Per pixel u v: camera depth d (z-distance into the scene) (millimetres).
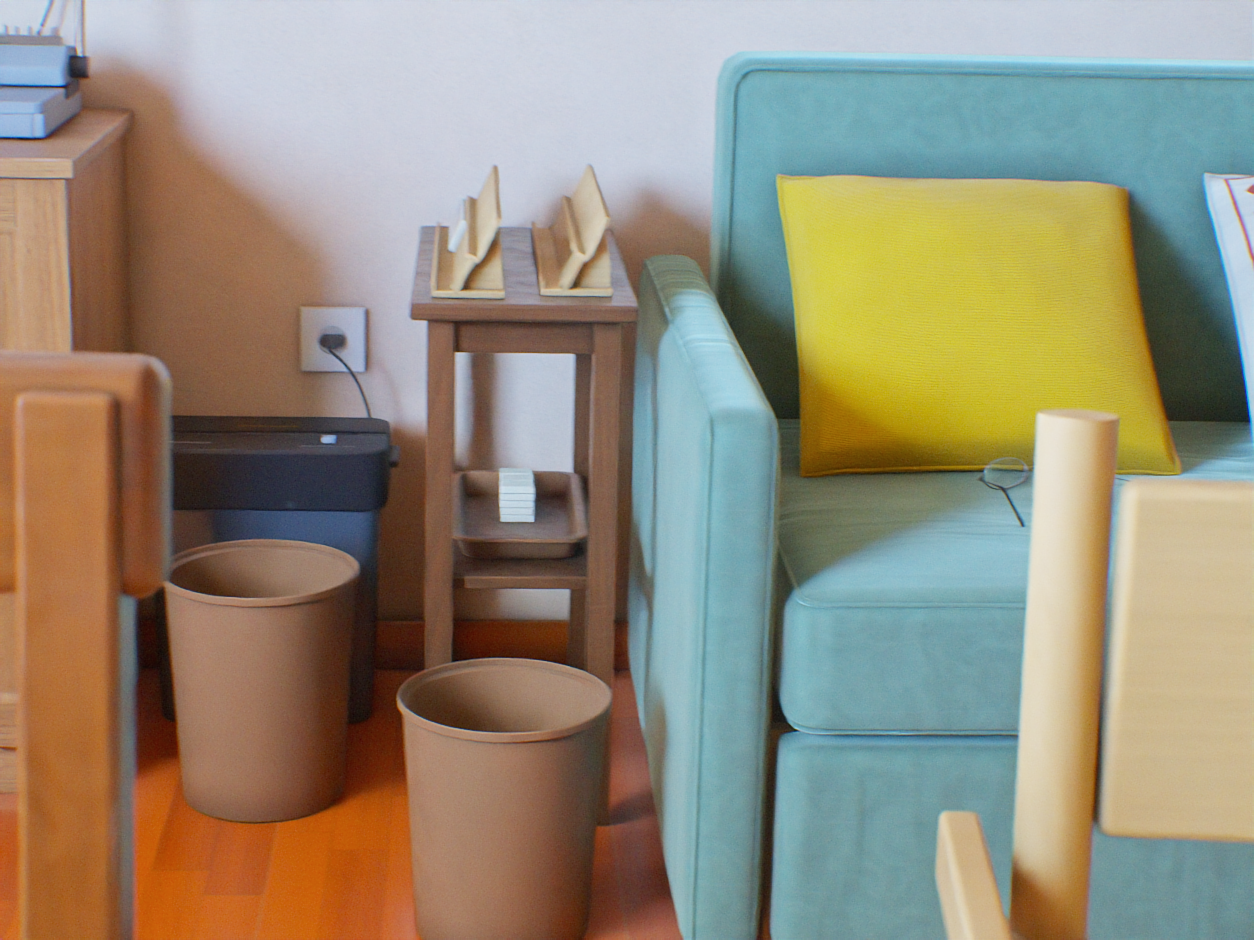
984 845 899
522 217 3104
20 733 729
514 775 2342
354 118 3057
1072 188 2826
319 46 3030
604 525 2656
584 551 2780
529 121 3071
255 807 2727
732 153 2863
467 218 2805
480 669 2525
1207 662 875
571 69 3057
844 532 2411
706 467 2210
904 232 2726
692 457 2269
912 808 2283
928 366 2635
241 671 2673
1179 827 892
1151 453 2648
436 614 2671
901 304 2676
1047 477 873
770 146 2855
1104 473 870
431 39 3036
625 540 3229
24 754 730
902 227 2730
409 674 3227
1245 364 2755
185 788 2779
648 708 2745
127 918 749
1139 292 2921
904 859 2297
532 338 2602
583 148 3085
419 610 3238
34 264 2604
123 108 3035
